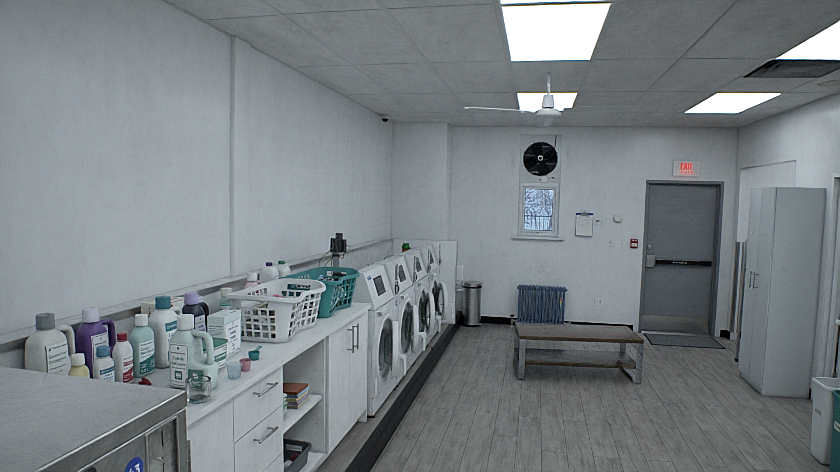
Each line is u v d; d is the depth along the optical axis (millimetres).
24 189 2107
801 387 4992
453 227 7974
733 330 7163
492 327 7710
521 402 4863
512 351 6507
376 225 7005
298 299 2819
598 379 5522
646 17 2976
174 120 3015
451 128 7832
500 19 3099
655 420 4480
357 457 3436
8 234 2045
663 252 7497
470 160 7859
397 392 4628
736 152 7146
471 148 7844
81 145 2382
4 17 1975
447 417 4498
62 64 2255
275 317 2773
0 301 2019
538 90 5121
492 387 5243
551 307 7773
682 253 7448
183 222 3135
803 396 4993
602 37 3376
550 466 3680
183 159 3110
